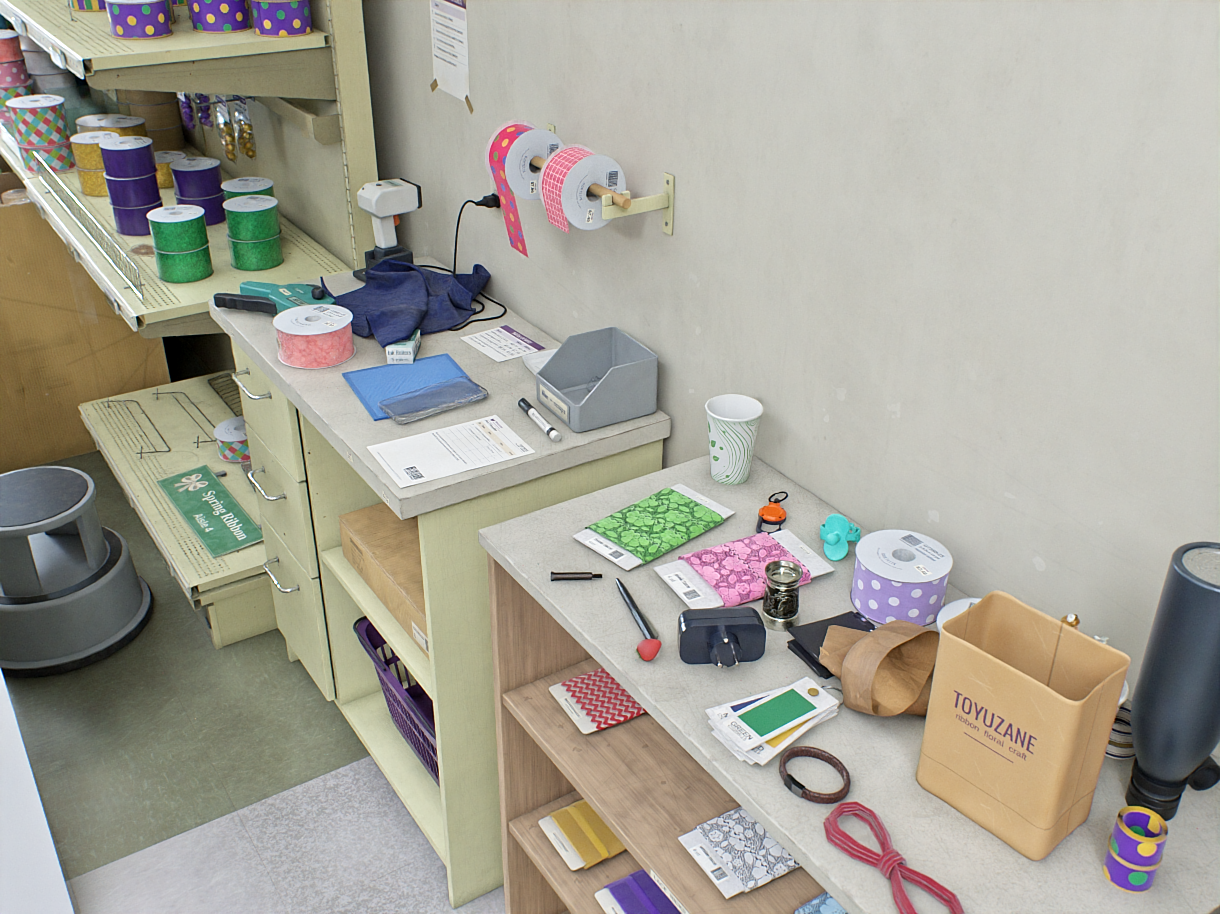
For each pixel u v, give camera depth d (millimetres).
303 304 2209
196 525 2907
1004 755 1101
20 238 3257
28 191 3141
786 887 1427
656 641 1355
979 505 1428
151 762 2486
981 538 1440
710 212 1717
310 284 2309
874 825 1153
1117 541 1275
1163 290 1153
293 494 2272
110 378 3547
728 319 1748
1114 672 1056
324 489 2239
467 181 2347
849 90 1427
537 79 2022
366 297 2343
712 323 1785
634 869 1767
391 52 2483
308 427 2166
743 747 1219
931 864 1113
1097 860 1120
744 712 1264
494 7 2079
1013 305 1307
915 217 1392
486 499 1814
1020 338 1311
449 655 1905
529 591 1506
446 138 2374
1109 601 1305
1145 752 1125
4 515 2644
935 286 1394
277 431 2247
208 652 2795
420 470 1771
